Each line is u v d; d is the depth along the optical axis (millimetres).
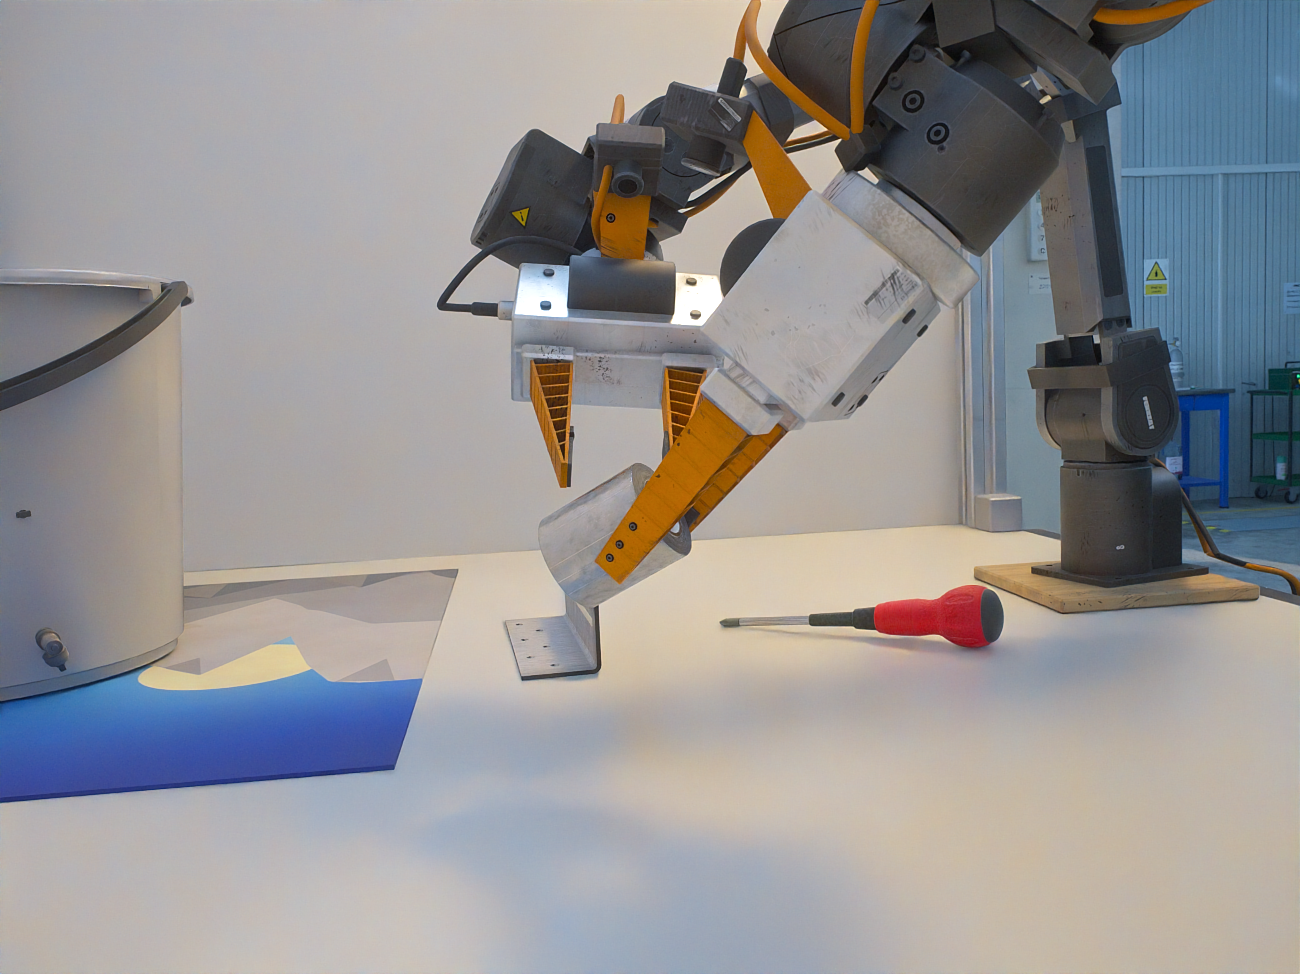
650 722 555
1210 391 8005
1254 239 8577
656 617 806
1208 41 8397
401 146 1122
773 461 1199
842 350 389
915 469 1219
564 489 1174
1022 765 471
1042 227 2708
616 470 1179
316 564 1146
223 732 563
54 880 400
